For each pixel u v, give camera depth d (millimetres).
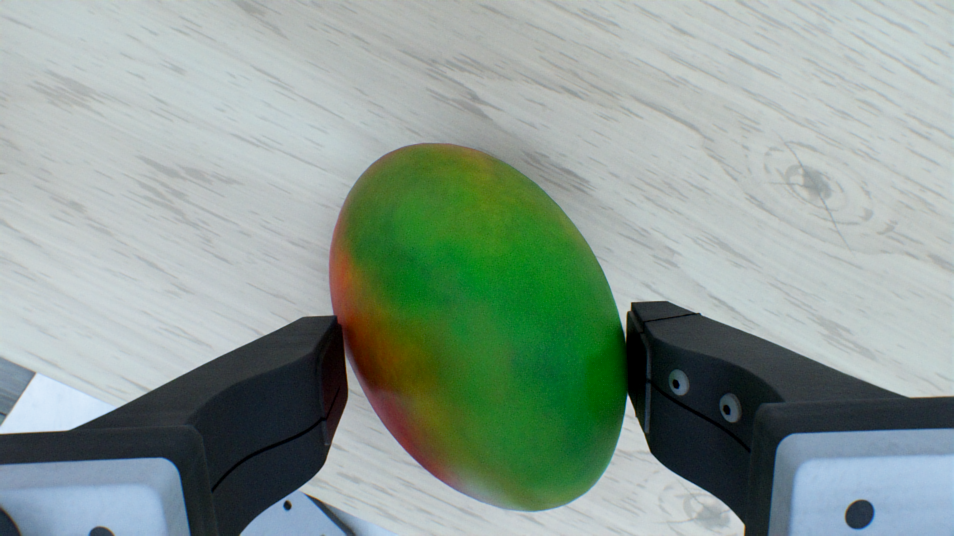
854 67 198
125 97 187
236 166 189
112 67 187
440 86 192
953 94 200
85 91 187
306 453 119
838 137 198
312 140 190
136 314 188
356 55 190
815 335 199
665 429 117
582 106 194
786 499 62
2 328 187
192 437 70
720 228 197
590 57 194
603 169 195
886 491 61
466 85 192
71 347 188
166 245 189
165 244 189
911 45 199
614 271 195
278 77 189
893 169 199
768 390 95
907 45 199
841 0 197
